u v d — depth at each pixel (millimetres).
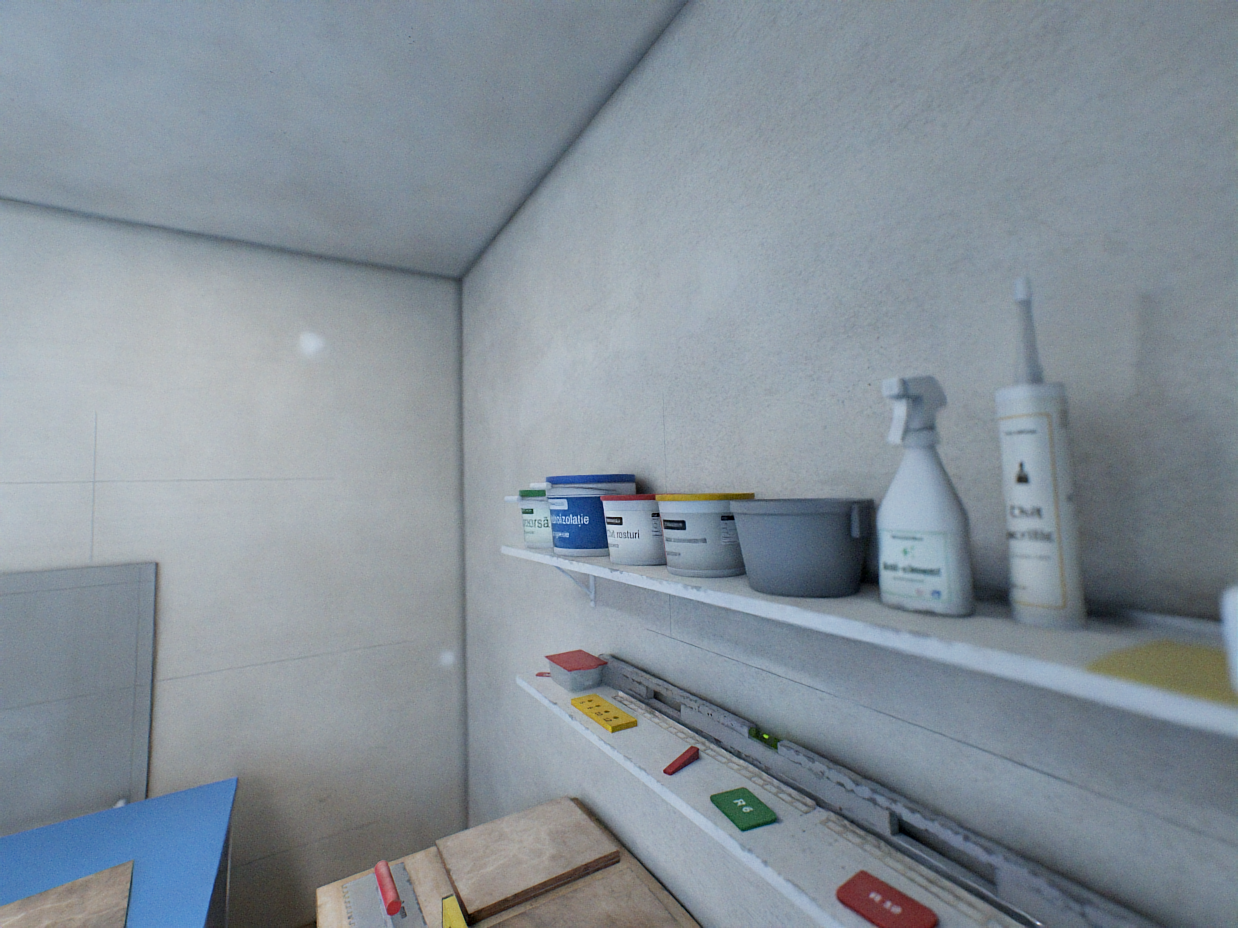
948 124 655
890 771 713
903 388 547
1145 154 512
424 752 2241
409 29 1126
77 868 1281
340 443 2158
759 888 907
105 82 1266
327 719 2077
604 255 1352
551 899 1079
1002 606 569
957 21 650
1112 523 527
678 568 812
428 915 1061
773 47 889
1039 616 487
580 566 1004
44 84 1274
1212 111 478
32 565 1717
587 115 1393
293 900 1996
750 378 929
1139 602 512
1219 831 474
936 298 664
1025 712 587
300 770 2026
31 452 1730
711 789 805
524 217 1802
